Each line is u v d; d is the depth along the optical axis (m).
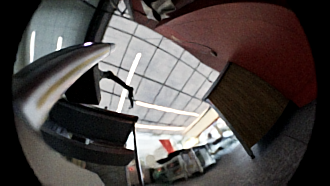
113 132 0.860
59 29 0.811
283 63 0.109
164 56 2.618
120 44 2.083
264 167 0.109
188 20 0.429
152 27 1.683
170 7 0.465
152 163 2.831
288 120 0.154
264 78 0.329
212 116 5.167
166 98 3.616
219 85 0.738
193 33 0.601
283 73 0.134
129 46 2.190
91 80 0.384
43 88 0.061
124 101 3.214
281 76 0.157
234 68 0.624
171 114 4.294
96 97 0.452
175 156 1.687
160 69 2.842
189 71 3.134
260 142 0.424
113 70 2.453
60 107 0.460
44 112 0.061
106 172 0.638
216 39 0.449
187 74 3.190
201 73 3.307
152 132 4.900
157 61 2.662
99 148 0.417
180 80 3.272
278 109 0.240
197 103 4.308
